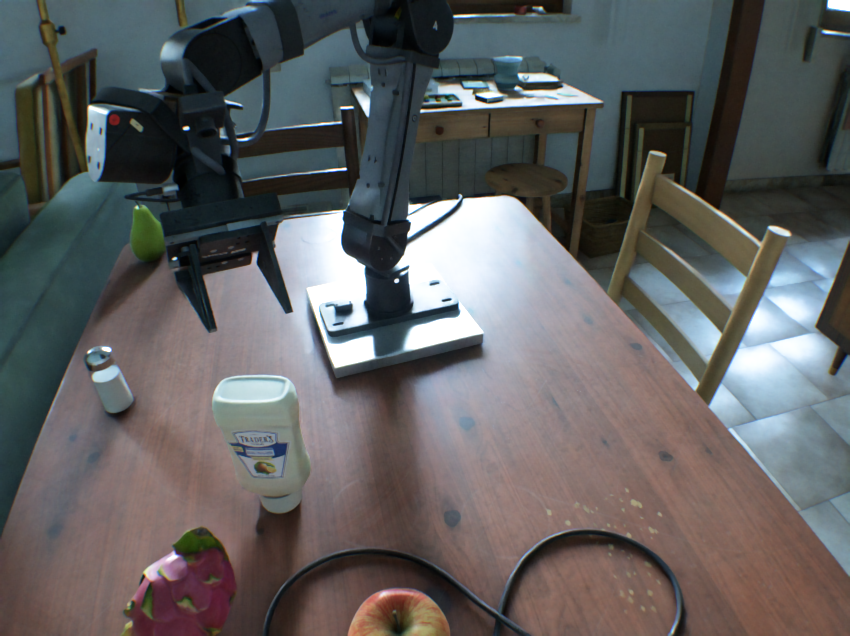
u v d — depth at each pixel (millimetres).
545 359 713
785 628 406
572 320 783
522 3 2395
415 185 2580
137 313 818
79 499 530
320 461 579
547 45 2458
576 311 802
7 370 677
